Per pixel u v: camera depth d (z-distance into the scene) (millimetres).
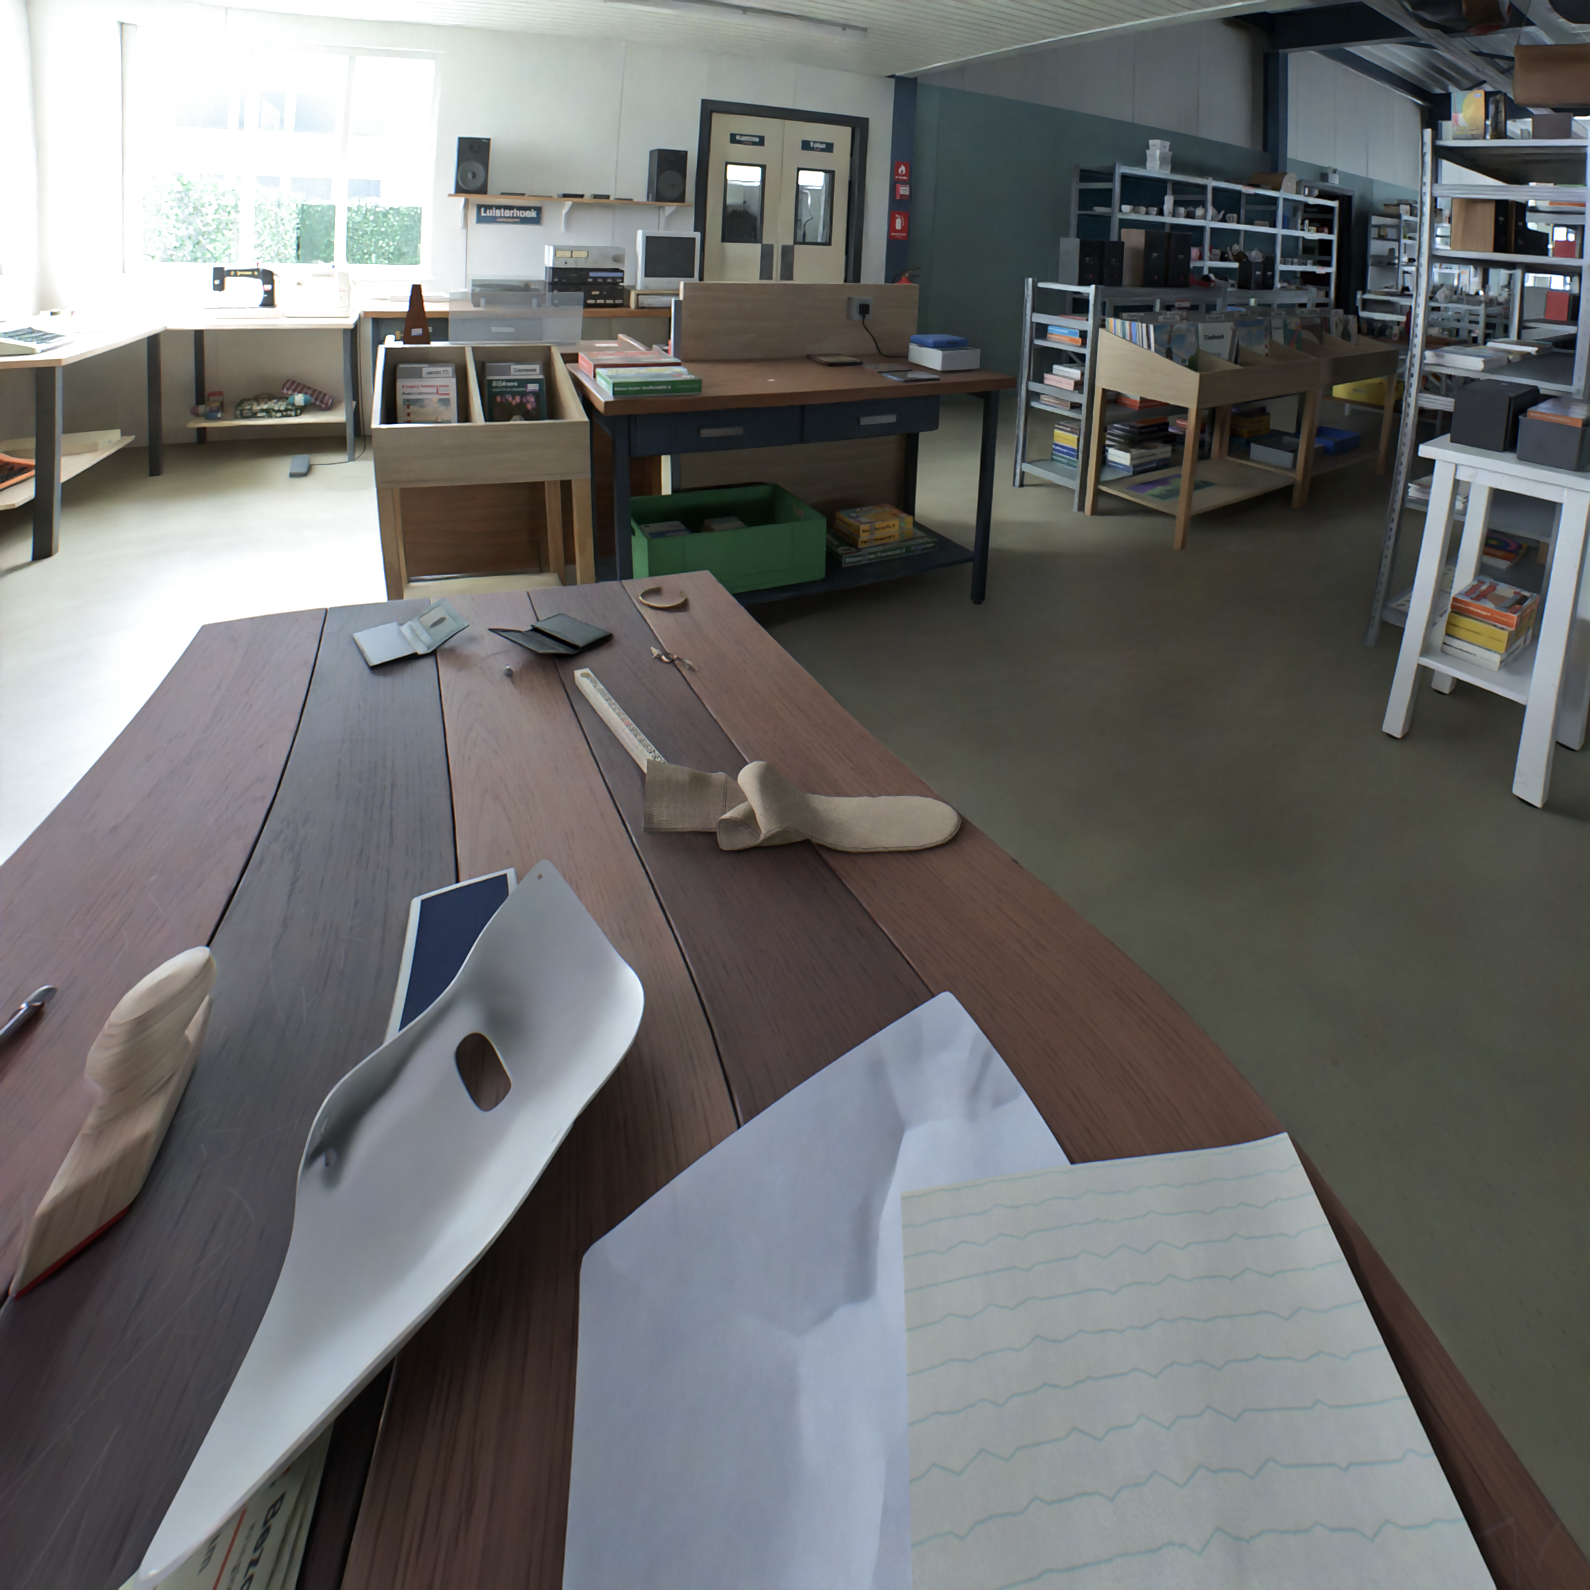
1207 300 7382
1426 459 5054
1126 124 7591
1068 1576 267
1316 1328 311
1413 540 3517
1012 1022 405
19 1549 290
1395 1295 324
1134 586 3121
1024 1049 390
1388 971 1232
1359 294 6600
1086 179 7078
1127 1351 298
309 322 3596
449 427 1871
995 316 6870
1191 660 2489
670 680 795
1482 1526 291
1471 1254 945
